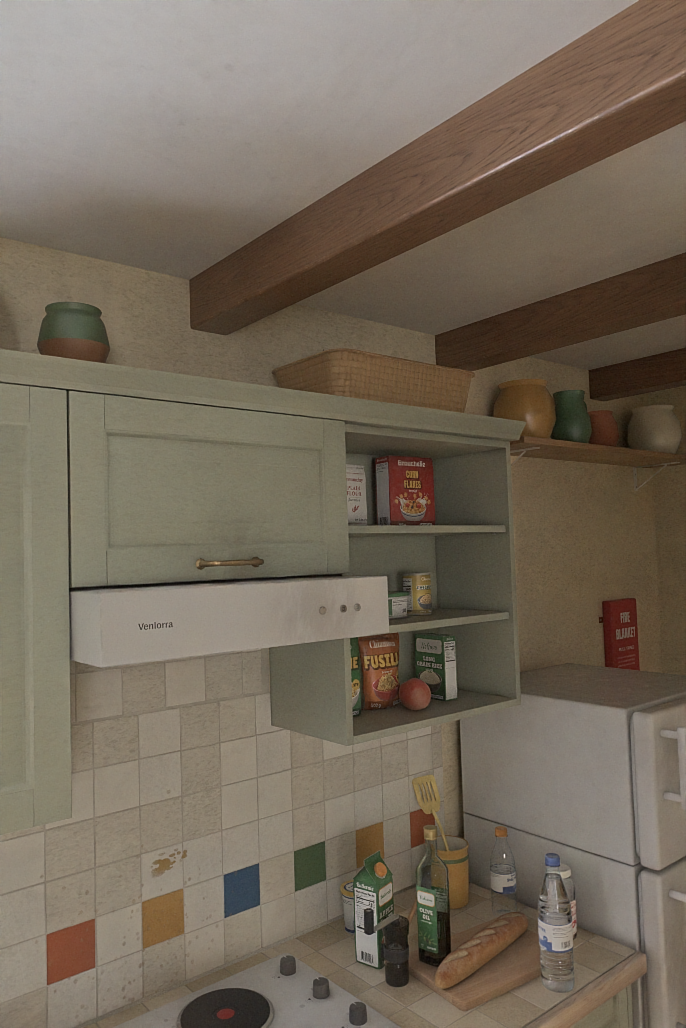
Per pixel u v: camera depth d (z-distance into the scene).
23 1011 1.465
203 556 1.407
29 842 1.490
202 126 1.162
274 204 1.427
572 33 0.978
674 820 1.815
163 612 1.222
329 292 1.916
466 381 1.941
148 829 1.646
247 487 1.478
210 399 1.433
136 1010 1.582
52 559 1.233
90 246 1.591
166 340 1.751
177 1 0.901
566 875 1.816
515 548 2.513
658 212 1.514
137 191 1.361
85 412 1.282
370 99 1.107
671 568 3.039
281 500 1.527
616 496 2.922
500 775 2.115
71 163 1.258
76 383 1.272
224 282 1.673
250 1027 1.490
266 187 1.361
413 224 1.258
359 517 1.865
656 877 1.766
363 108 1.128
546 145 1.027
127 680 1.636
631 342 2.480
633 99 0.929
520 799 2.061
